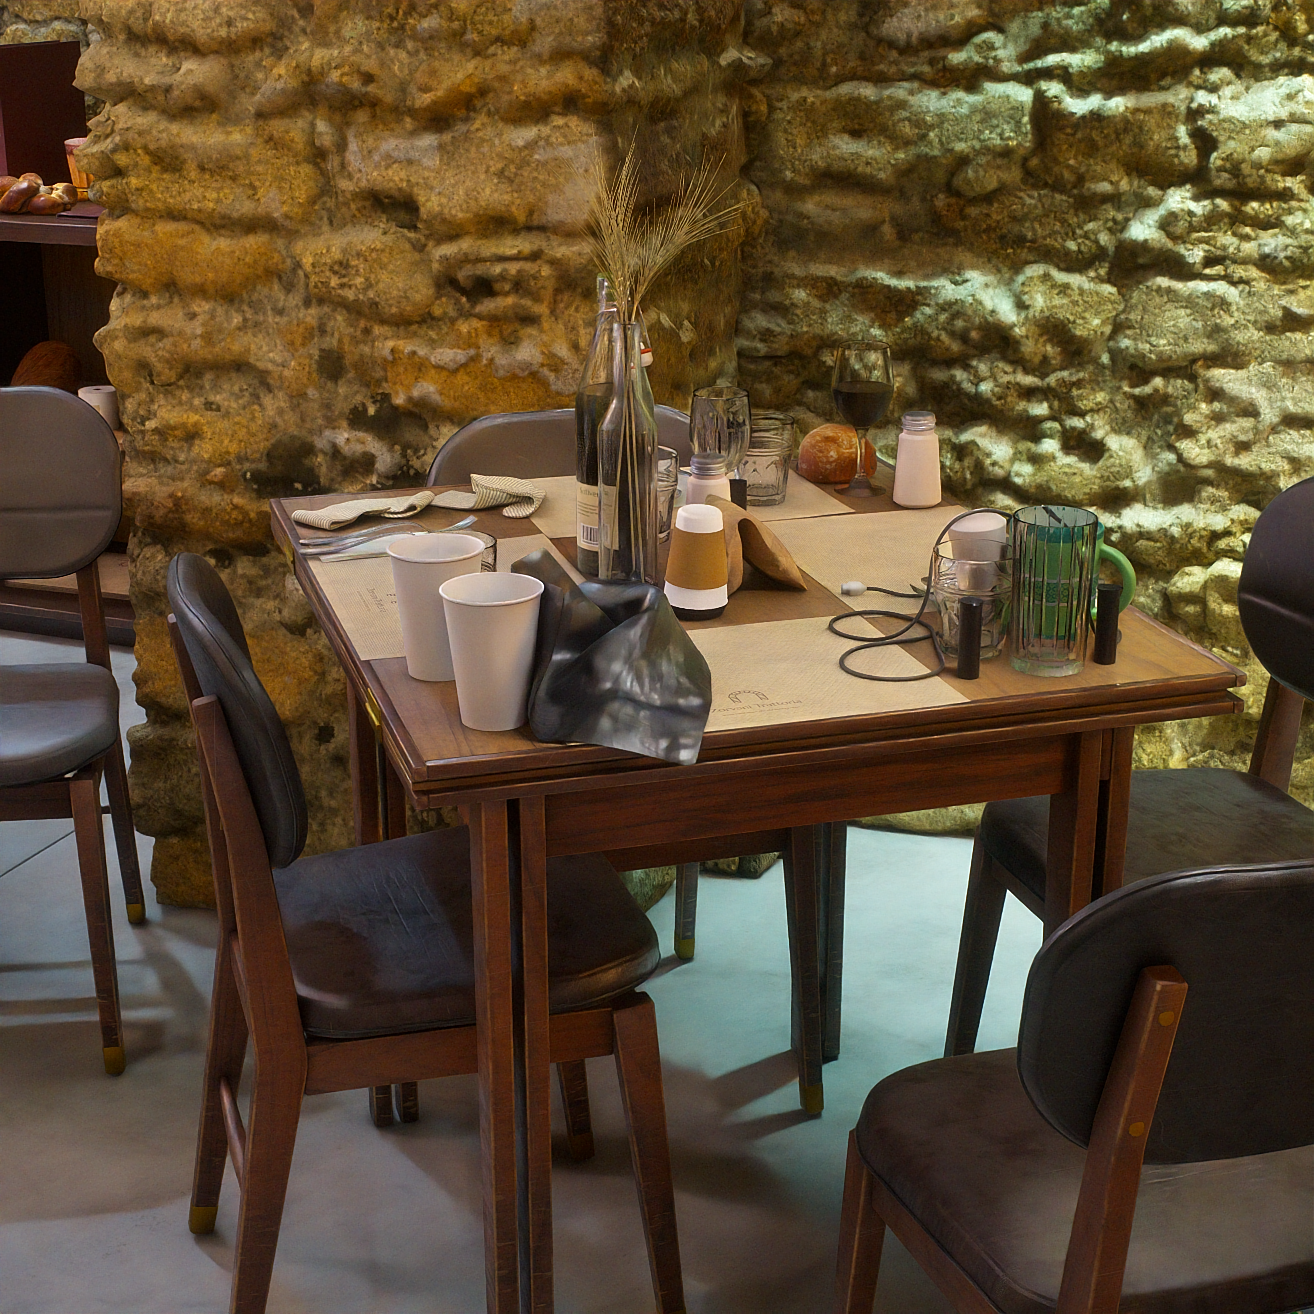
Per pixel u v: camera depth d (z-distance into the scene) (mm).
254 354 3104
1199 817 2571
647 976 2253
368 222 3012
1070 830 2107
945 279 3384
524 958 1967
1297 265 3217
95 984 2888
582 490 2289
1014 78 3282
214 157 3009
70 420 3055
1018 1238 1760
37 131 4637
